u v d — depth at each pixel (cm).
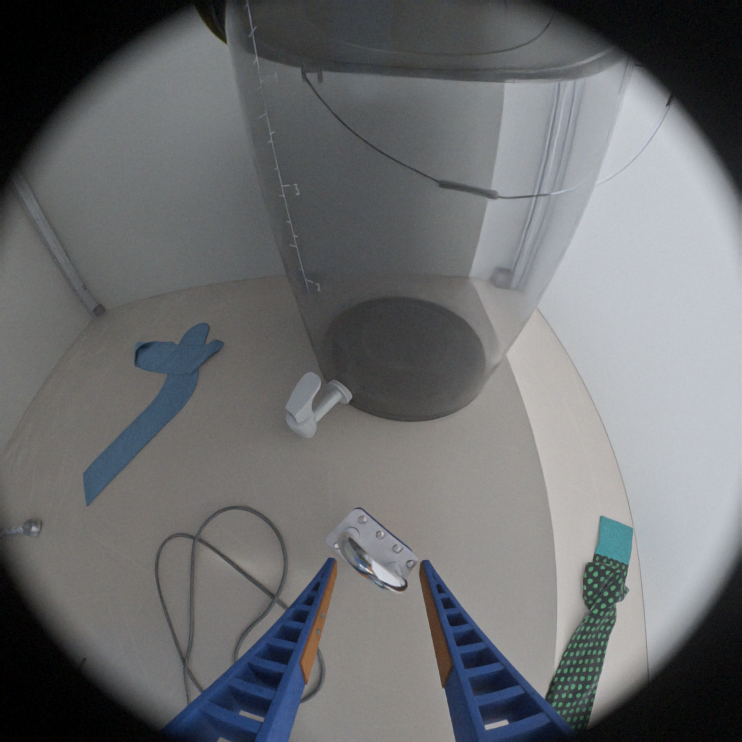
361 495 20.0
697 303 7.8
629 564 10.7
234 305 41.3
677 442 10.4
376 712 6.4
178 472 20.3
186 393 27.3
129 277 43.9
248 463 21.7
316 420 21.8
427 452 22.5
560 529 15.8
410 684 8.3
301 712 6.0
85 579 8.4
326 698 7.3
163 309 44.2
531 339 33.4
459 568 15.2
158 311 43.9
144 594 10.6
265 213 36.5
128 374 30.4
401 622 12.5
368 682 8.6
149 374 30.2
